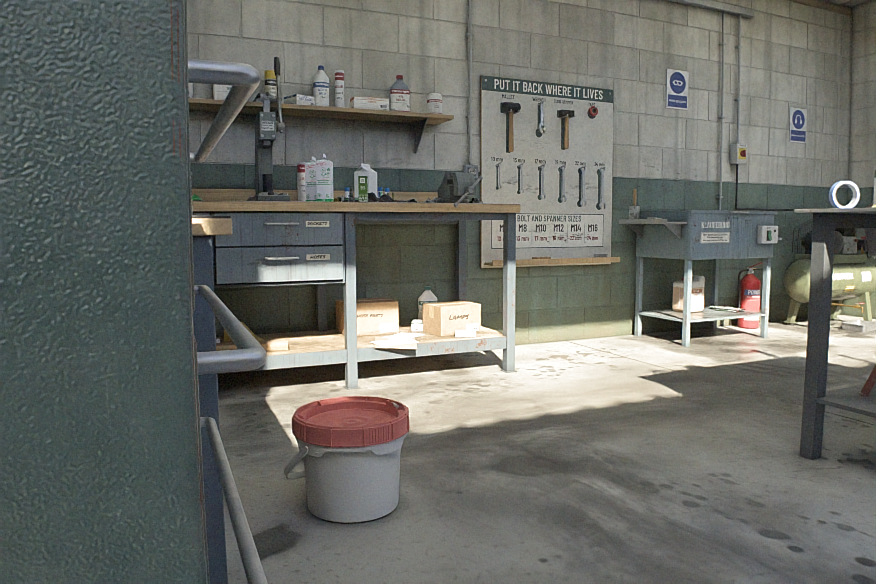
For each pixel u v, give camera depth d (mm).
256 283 2921
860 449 2197
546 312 4350
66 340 175
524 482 1971
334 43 3622
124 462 183
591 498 1847
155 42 177
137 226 180
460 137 3986
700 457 2163
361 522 1703
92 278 176
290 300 3651
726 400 2873
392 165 3825
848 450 2193
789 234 5260
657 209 4665
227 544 1575
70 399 176
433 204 3195
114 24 172
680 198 4742
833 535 1581
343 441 1637
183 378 188
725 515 1717
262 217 2881
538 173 4206
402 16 3772
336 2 3606
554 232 4294
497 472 2054
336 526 1679
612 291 4559
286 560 1501
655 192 4642
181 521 191
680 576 1416
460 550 1552
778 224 5195
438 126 3921
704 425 2514
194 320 989
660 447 2270
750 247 4305
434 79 3884
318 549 1556
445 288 4033
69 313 174
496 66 4044
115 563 184
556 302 4378
